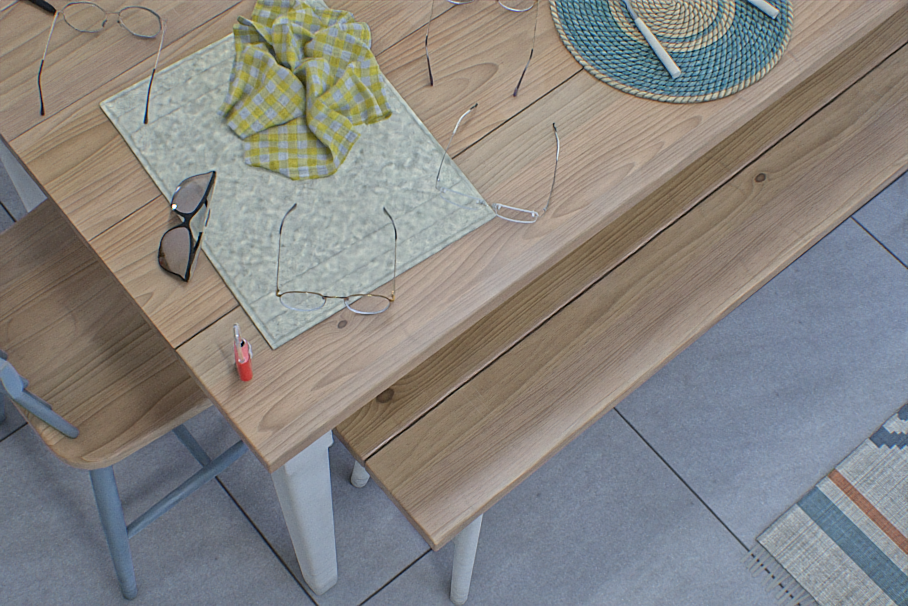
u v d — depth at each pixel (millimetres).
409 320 1614
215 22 1807
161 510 2114
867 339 2458
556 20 1811
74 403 1884
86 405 1883
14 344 1923
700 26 1814
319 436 1572
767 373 2424
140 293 1623
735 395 2404
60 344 1924
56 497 2296
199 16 1811
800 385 2415
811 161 2087
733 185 2065
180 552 2257
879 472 2338
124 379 1902
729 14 1823
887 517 2302
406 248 1653
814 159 2089
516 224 1676
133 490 2304
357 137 1718
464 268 1647
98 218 1669
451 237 1662
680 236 2023
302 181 1693
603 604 2231
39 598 2218
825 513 2303
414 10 1822
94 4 1761
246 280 1629
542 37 1806
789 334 2460
